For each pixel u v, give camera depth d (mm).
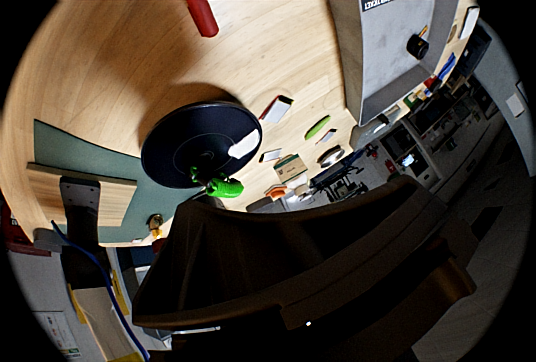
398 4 86
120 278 1144
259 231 59
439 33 103
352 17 87
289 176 375
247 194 511
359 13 75
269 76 173
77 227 120
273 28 117
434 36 121
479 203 1206
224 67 139
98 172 147
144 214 310
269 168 412
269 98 207
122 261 1180
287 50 147
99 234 269
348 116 349
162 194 281
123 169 173
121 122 124
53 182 84
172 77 120
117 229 300
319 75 200
